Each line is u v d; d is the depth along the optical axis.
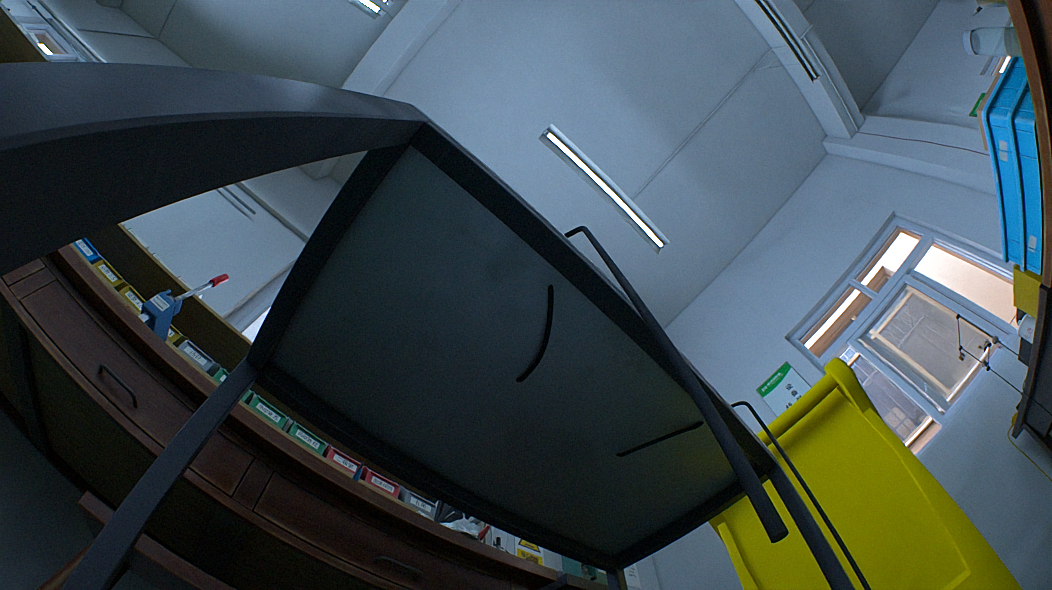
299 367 0.545
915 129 1.964
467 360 0.535
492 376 0.547
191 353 0.968
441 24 2.738
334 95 0.188
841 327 3.666
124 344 0.478
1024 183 0.366
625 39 2.777
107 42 1.793
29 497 0.431
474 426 0.588
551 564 1.705
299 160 0.166
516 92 3.005
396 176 0.430
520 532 0.672
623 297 0.476
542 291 0.492
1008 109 0.330
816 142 3.048
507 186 0.436
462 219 0.453
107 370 0.403
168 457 0.316
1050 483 0.489
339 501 0.620
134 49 2.070
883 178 2.297
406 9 2.435
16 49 0.679
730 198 3.356
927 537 0.572
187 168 0.086
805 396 1.170
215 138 0.090
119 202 0.065
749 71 2.815
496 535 1.646
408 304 0.499
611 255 3.624
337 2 2.594
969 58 1.581
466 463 0.626
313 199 2.767
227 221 1.846
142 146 0.062
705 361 3.178
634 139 3.159
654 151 3.198
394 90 2.978
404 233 0.459
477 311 0.503
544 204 3.424
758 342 2.775
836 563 0.395
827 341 3.759
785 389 2.298
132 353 0.483
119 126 0.051
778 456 1.217
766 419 2.302
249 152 0.116
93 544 0.187
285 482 0.567
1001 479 0.739
